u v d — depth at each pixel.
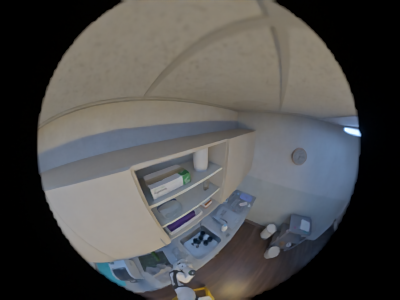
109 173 0.193
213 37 0.086
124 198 0.221
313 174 0.575
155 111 0.563
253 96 0.461
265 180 1.242
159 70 0.200
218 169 0.677
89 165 0.204
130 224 0.226
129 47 0.073
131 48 0.078
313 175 0.573
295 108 0.456
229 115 1.231
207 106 0.898
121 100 0.376
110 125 0.373
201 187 0.785
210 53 0.141
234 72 0.223
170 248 0.602
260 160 1.286
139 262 0.272
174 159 0.732
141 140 0.534
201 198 0.653
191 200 0.633
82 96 0.123
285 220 0.847
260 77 0.215
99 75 0.100
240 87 0.351
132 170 0.257
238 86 0.342
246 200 1.340
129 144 0.480
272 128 1.063
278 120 0.969
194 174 0.622
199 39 0.095
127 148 0.455
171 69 0.201
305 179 0.686
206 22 0.052
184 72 0.235
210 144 0.523
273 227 0.917
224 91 0.438
